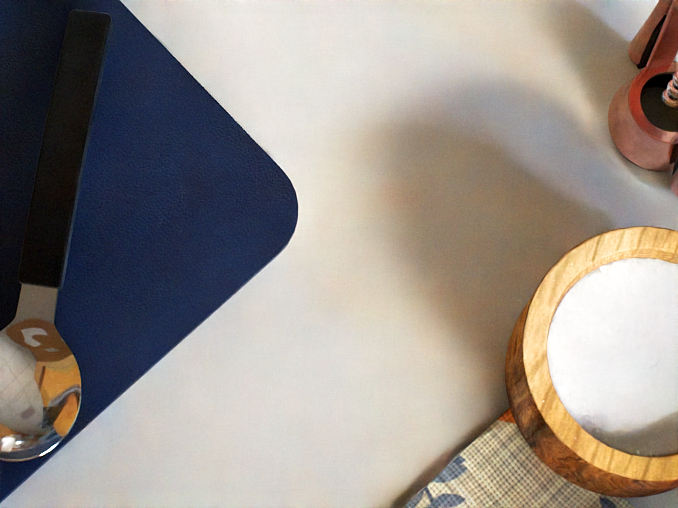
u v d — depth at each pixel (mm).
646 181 601
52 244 574
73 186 578
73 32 597
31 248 573
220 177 594
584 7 620
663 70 587
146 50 607
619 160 603
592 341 549
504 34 616
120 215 590
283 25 615
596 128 607
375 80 610
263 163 596
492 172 601
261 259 586
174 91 603
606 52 615
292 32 614
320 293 587
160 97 602
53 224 575
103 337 578
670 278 556
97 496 566
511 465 569
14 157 595
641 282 555
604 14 619
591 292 554
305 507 566
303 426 574
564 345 548
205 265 585
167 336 578
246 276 585
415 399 578
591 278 555
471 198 598
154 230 589
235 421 574
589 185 600
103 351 576
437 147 603
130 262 585
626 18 619
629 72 613
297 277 589
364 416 576
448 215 596
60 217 576
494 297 588
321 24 615
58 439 552
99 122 599
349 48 613
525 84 611
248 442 572
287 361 580
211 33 614
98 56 594
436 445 573
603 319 551
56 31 609
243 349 581
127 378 574
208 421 574
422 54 613
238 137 599
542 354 539
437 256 592
